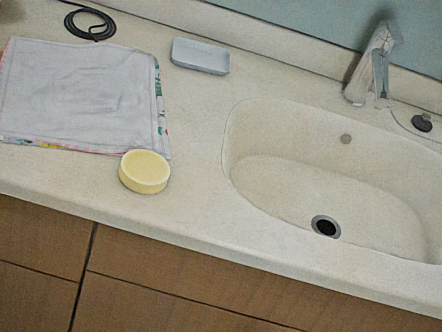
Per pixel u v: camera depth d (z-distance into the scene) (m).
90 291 1.122
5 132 1.012
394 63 1.347
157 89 1.193
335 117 1.301
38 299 1.158
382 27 1.228
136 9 1.331
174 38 1.297
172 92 1.203
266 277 1.042
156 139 1.098
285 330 1.128
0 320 1.220
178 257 1.036
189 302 1.108
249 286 1.062
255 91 1.277
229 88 1.260
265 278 1.044
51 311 1.177
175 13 1.327
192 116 1.171
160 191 1.024
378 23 1.293
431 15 1.266
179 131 1.134
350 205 1.339
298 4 1.288
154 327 1.168
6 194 0.976
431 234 1.294
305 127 1.315
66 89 1.121
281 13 1.306
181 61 1.251
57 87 1.118
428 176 1.324
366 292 1.020
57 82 1.127
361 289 1.017
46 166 0.993
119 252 1.046
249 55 1.359
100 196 0.983
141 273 1.073
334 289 1.025
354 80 1.312
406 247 1.289
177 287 1.085
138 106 1.142
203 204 1.031
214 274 1.052
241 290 1.071
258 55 1.368
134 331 1.184
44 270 1.101
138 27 1.318
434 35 1.293
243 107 1.242
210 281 1.065
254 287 1.062
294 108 1.292
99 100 1.125
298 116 1.302
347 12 1.286
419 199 1.342
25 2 1.273
